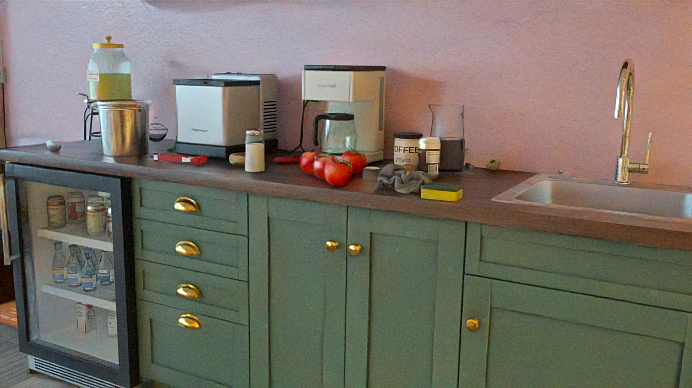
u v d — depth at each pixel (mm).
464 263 1735
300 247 1979
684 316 1491
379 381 1918
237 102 2324
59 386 2628
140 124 2391
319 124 2552
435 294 1789
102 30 3029
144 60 2934
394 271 1838
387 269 1848
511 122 2195
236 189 2001
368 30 2392
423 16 2284
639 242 1474
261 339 2097
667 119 1971
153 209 2239
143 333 2355
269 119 2498
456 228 1722
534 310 1656
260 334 2096
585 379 1629
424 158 2004
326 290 1948
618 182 1972
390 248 1833
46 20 3198
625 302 1548
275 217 1997
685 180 1973
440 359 1803
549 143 2146
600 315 1580
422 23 2290
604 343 1593
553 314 1634
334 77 2141
